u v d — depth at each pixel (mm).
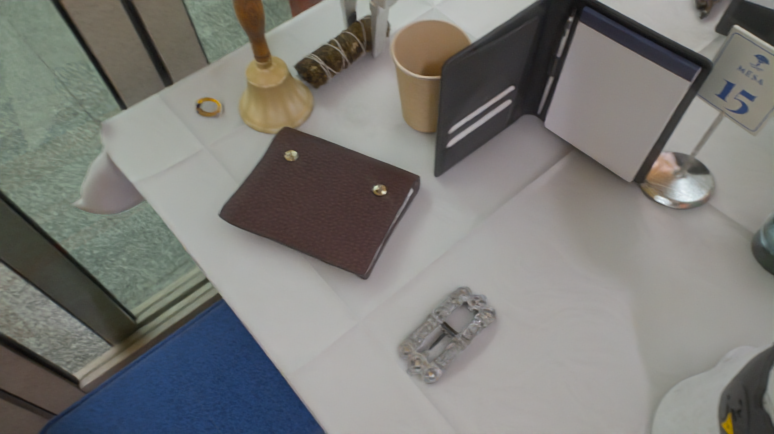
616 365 514
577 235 580
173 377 783
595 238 578
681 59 487
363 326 534
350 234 561
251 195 587
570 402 499
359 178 595
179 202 604
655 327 532
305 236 561
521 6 750
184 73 812
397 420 492
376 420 491
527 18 525
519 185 612
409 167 626
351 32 685
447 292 550
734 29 481
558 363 515
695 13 734
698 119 651
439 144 570
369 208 576
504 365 515
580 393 502
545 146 637
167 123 658
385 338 528
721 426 398
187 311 1212
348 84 689
